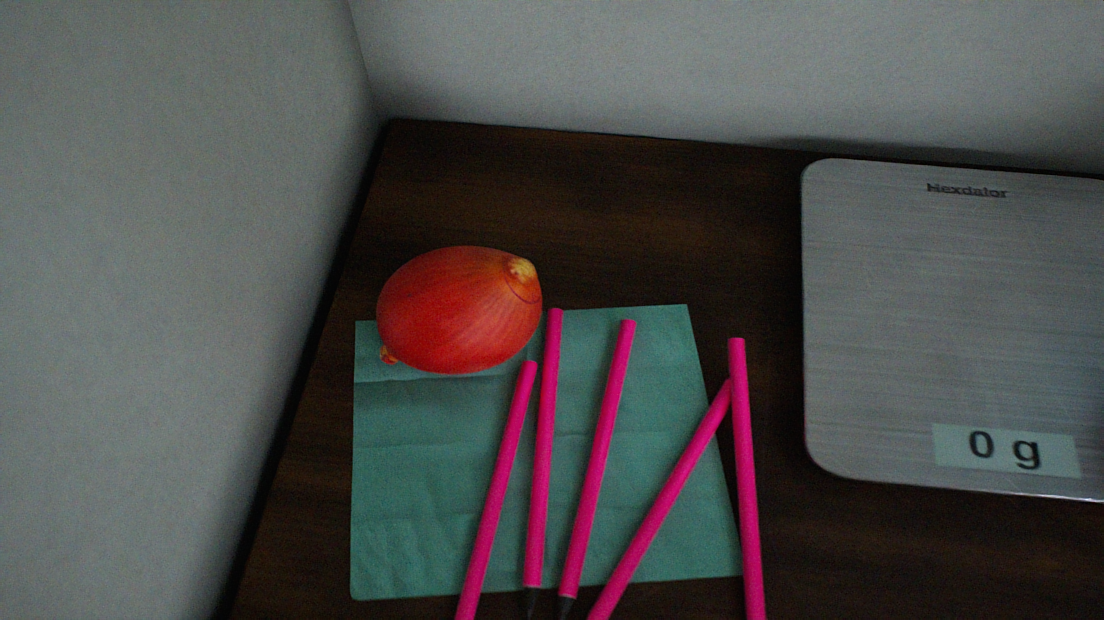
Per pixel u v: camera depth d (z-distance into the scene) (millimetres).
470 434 423
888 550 396
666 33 450
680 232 491
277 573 387
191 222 313
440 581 385
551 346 441
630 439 423
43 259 232
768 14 431
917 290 451
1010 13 416
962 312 444
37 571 249
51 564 256
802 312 445
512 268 389
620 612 380
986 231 472
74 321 250
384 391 435
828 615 380
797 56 456
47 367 240
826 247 465
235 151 341
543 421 419
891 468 399
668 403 433
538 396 434
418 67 494
